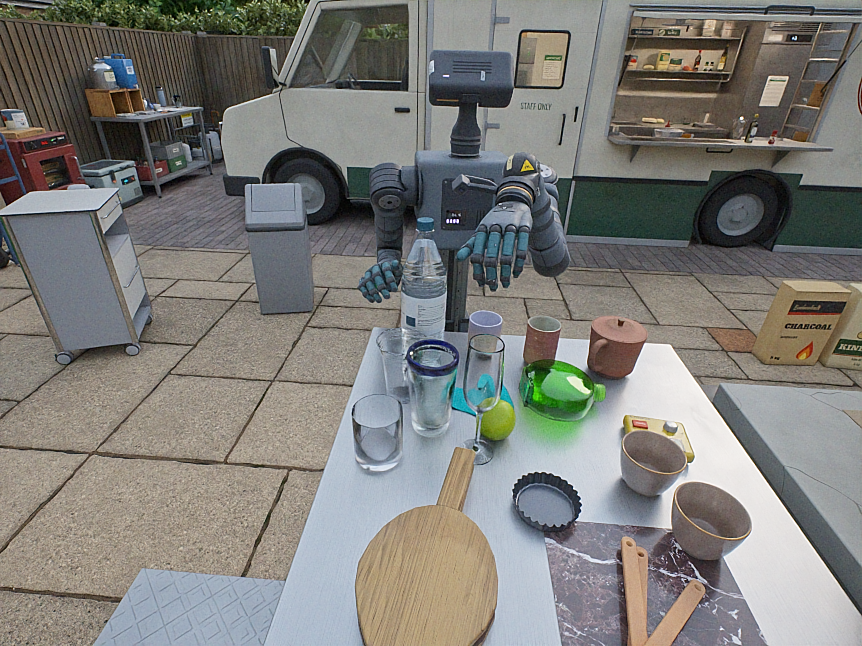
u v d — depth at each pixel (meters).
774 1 3.593
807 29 4.908
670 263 4.209
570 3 3.695
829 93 3.878
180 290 3.507
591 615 0.553
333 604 0.559
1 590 1.549
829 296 2.593
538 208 0.823
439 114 4.161
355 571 0.595
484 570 0.558
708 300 3.568
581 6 3.700
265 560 1.658
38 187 3.983
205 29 8.167
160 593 0.851
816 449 0.806
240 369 2.653
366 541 0.632
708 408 0.893
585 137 4.163
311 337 2.970
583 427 0.838
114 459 2.050
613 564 0.610
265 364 2.701
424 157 1.099
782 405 0.909
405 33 7.858
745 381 2.664
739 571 0.607
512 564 0.608
